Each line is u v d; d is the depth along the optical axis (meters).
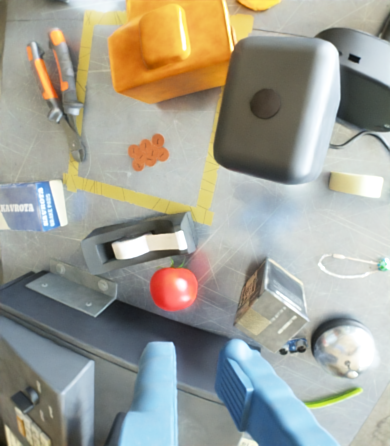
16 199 0.374
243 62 0.150
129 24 0.245
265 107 0.148
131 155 0.367
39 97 0.386
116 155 0.375
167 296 0.323
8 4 0.364
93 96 0.363
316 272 0.340
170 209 0.371
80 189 0.402
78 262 0.437
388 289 0.320
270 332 0.273
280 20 0.283
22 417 0.335
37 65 0.346
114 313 0.395
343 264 0.329
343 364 0.306
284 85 0.142
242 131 0.158
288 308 0.262
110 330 0.358
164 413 0.109
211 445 0.312
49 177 0.414
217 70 0.250
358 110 0.256
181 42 0.221
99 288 0.433
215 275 0.377
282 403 0.125
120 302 0.425
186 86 0.286
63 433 0.289
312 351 0.352
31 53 0.341
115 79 0.253
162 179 0.365
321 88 0.136
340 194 0.312
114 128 0.366
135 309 0.416
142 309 0.420
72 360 0.316
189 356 0.342
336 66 0.137
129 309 0.413
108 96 0.358
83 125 0.377
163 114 0.344
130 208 0.388
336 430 0.387
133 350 0.332
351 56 0.223
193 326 0.407
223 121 0.164
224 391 0.162
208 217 0.360
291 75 0.139
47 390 0.280
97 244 0.348
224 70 0.253
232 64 0.156
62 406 0.275
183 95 0.332
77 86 0.366
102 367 0.325
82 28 0.344
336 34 0.225
